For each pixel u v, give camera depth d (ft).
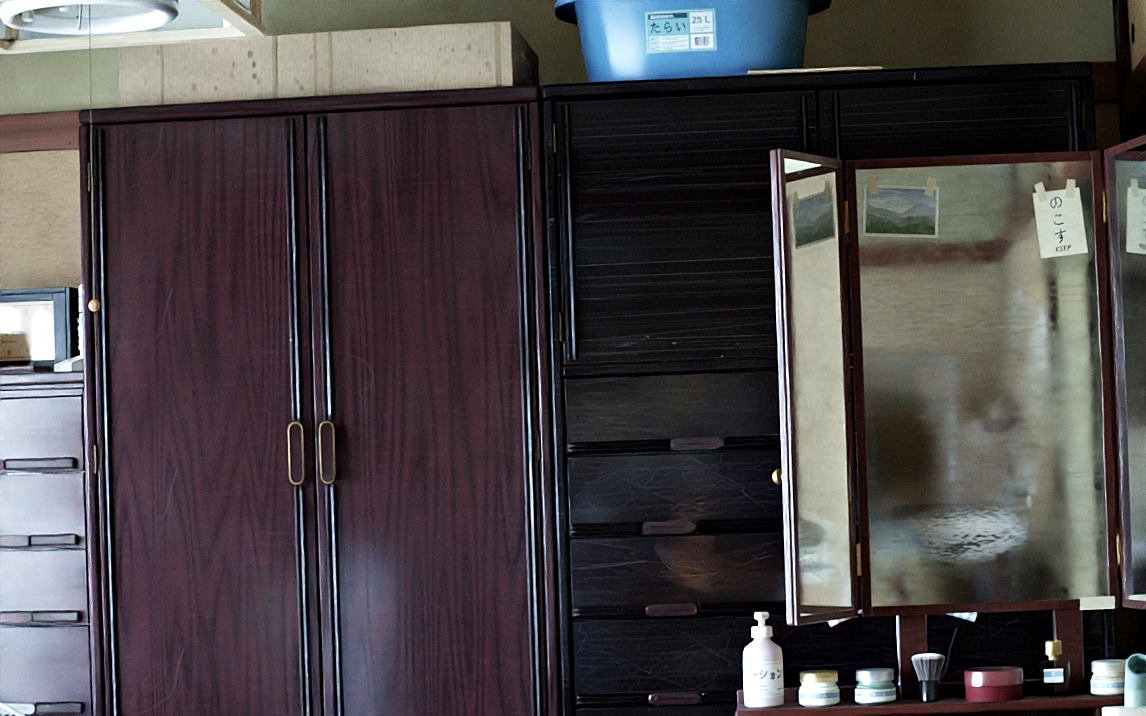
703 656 15.498
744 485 15.520
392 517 15.732
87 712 16.391
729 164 15.618
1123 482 11.493
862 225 11.737
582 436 15.634
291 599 15.773
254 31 14.095
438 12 17.808
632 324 15.634
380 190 15.832
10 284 18.036
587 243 15.685
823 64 17.517
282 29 17.917
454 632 15.660
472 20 17.781
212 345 15.897
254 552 15.810
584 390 15.646
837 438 11.567
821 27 17.530
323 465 15.702
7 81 18.109
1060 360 11.615
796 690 11.770
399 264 15.799
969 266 11.678
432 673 15.662
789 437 11.199
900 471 11.667
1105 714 10.513
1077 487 11.581
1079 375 11.603
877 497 11.673
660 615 15.464
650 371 15.602
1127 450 11.434
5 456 16.525
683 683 15.502
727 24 15.839
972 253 11.679
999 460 11.623
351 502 15.762
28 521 16.489
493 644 15.632
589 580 15.590
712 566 15.517
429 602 15.684
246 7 13.933
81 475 16.466
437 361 15.747
